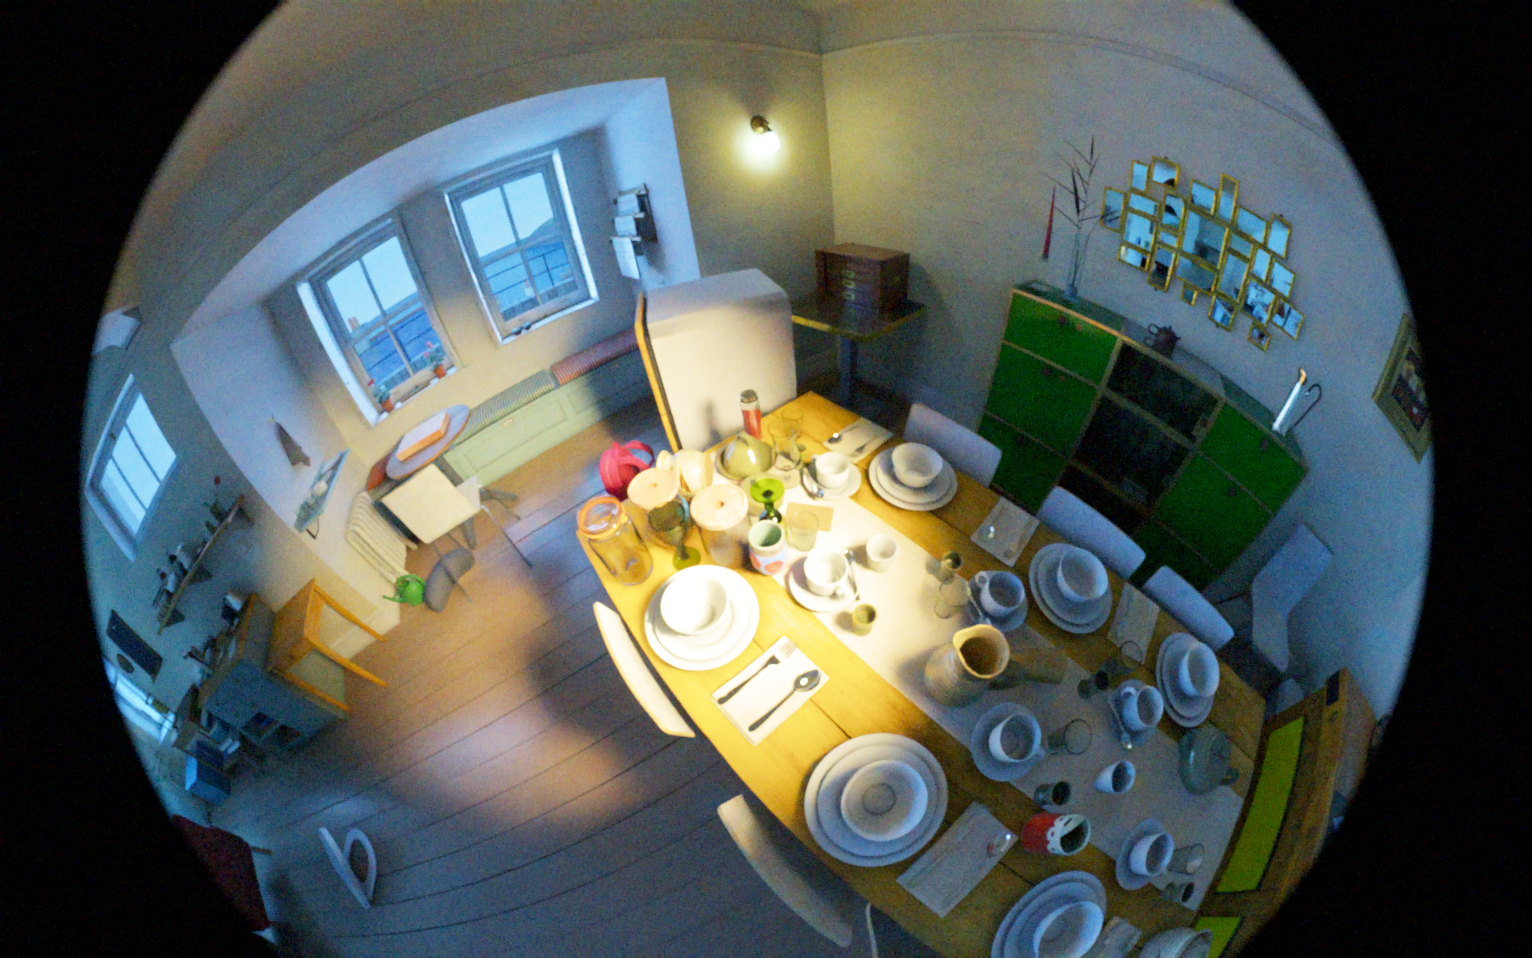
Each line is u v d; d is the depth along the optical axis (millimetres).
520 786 1035
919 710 597
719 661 702
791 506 994
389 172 770
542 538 2011
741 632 738
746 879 808
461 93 639
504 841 839
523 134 1273
